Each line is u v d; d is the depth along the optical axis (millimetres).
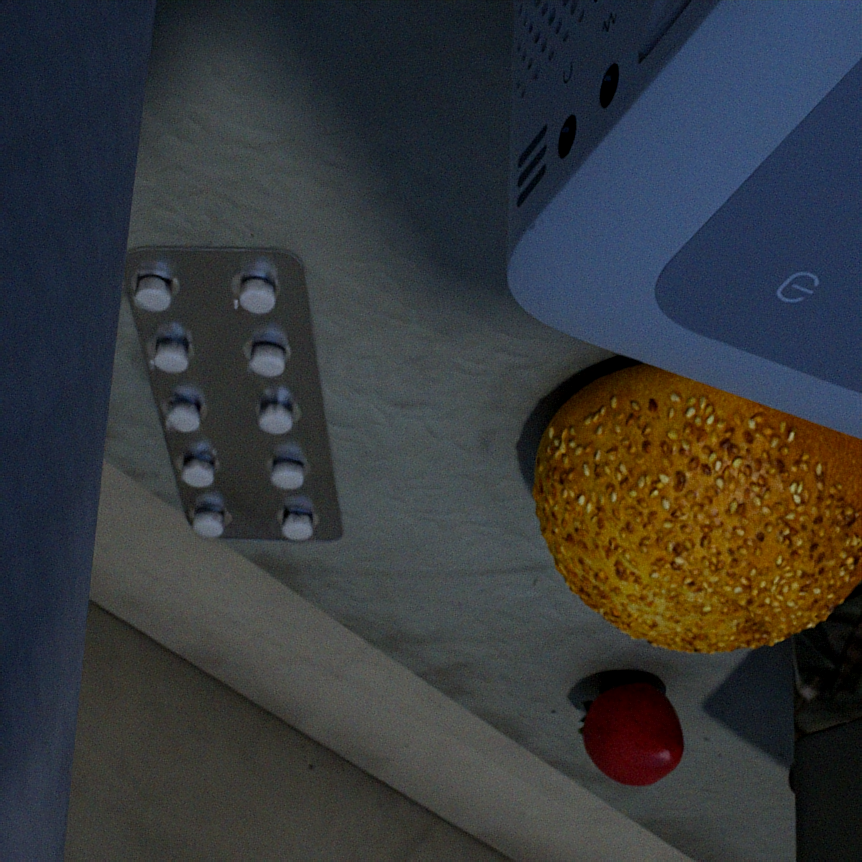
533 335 445
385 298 435
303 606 540
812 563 445
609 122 293
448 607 537
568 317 320
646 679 568
